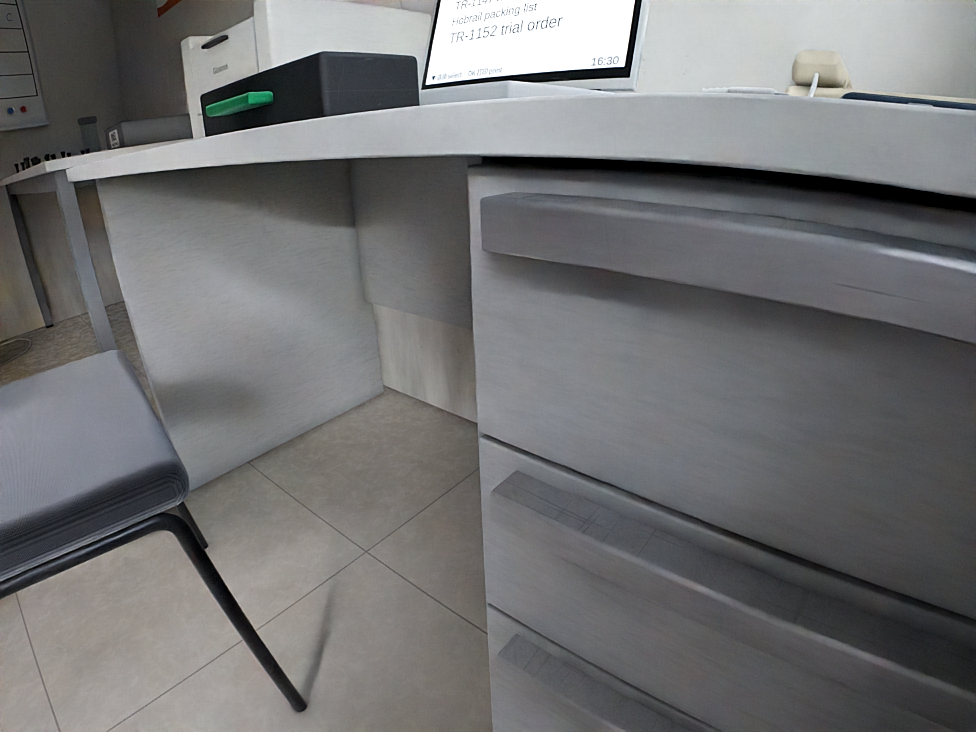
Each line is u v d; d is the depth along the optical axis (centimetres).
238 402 119.1
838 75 39.5
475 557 95.5
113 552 94.0
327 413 141.9
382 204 123.8
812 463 19.5
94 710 62.3
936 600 17.4
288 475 119.7
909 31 54.6
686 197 19.2
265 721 64.7
